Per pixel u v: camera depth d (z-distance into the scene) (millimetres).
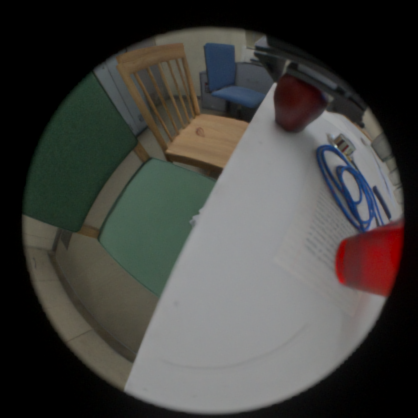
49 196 131
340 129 168
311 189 104
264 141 123
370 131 229
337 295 71
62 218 184
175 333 70
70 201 198
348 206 96
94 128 177
